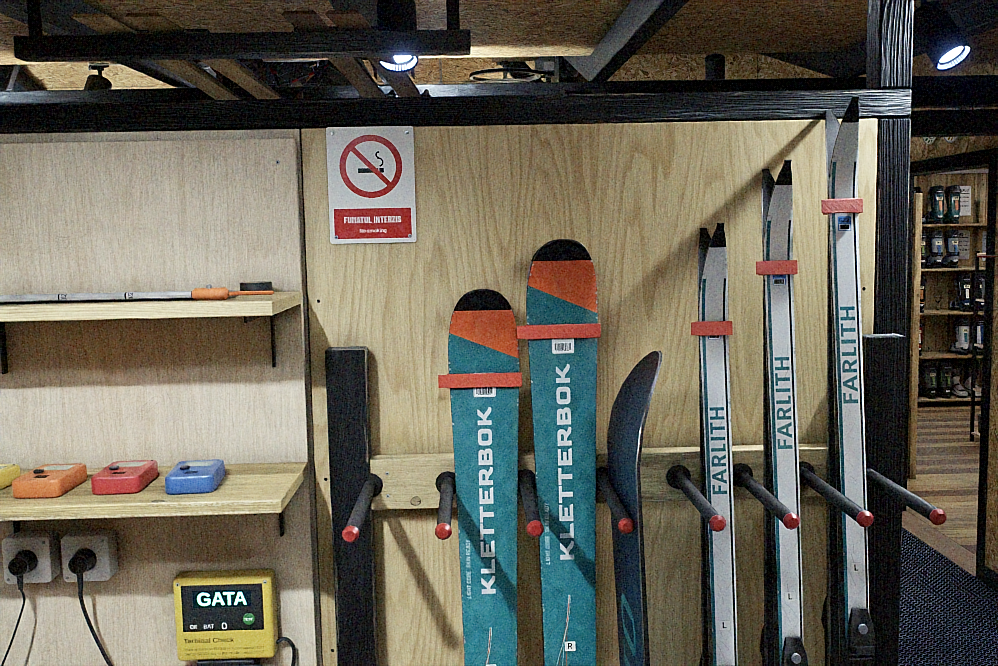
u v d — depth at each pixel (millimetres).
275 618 1695
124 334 1657
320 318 1693
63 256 1641
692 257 1702
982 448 4849
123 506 1443
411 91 3302
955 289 9516
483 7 3339
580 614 1632
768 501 1505
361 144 1660
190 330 1660
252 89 3187
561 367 1635
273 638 1679
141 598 1706
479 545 1635
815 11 3522
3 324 1645
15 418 1667
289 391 1676
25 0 2709
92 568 1652
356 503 1534
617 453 1552
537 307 1630
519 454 1688
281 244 1650
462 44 2237
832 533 1661
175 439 1679
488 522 1636
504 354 1636
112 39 2211
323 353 1699
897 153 1694
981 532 4878
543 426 1633
